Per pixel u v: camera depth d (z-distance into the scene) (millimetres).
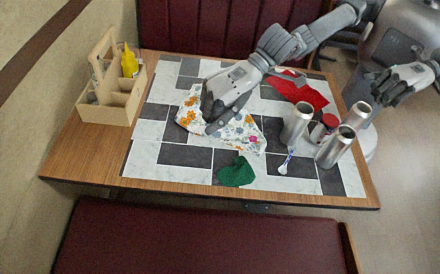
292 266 868
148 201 1442
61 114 797
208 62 1119
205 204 1473
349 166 840
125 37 1312
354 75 1491
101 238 851
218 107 571
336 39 2888
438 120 2273
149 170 742
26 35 577
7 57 523
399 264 1349
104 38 722
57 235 820
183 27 1461
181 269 823
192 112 859
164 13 1404
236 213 977
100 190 1198
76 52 842
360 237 1442
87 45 914
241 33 1477
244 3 1354
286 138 835
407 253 1396
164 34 1494
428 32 913
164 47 1554
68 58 796
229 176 758
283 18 1404
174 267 824
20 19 543
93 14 921
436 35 899
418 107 2356
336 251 917
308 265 875
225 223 943
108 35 741
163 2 1360
